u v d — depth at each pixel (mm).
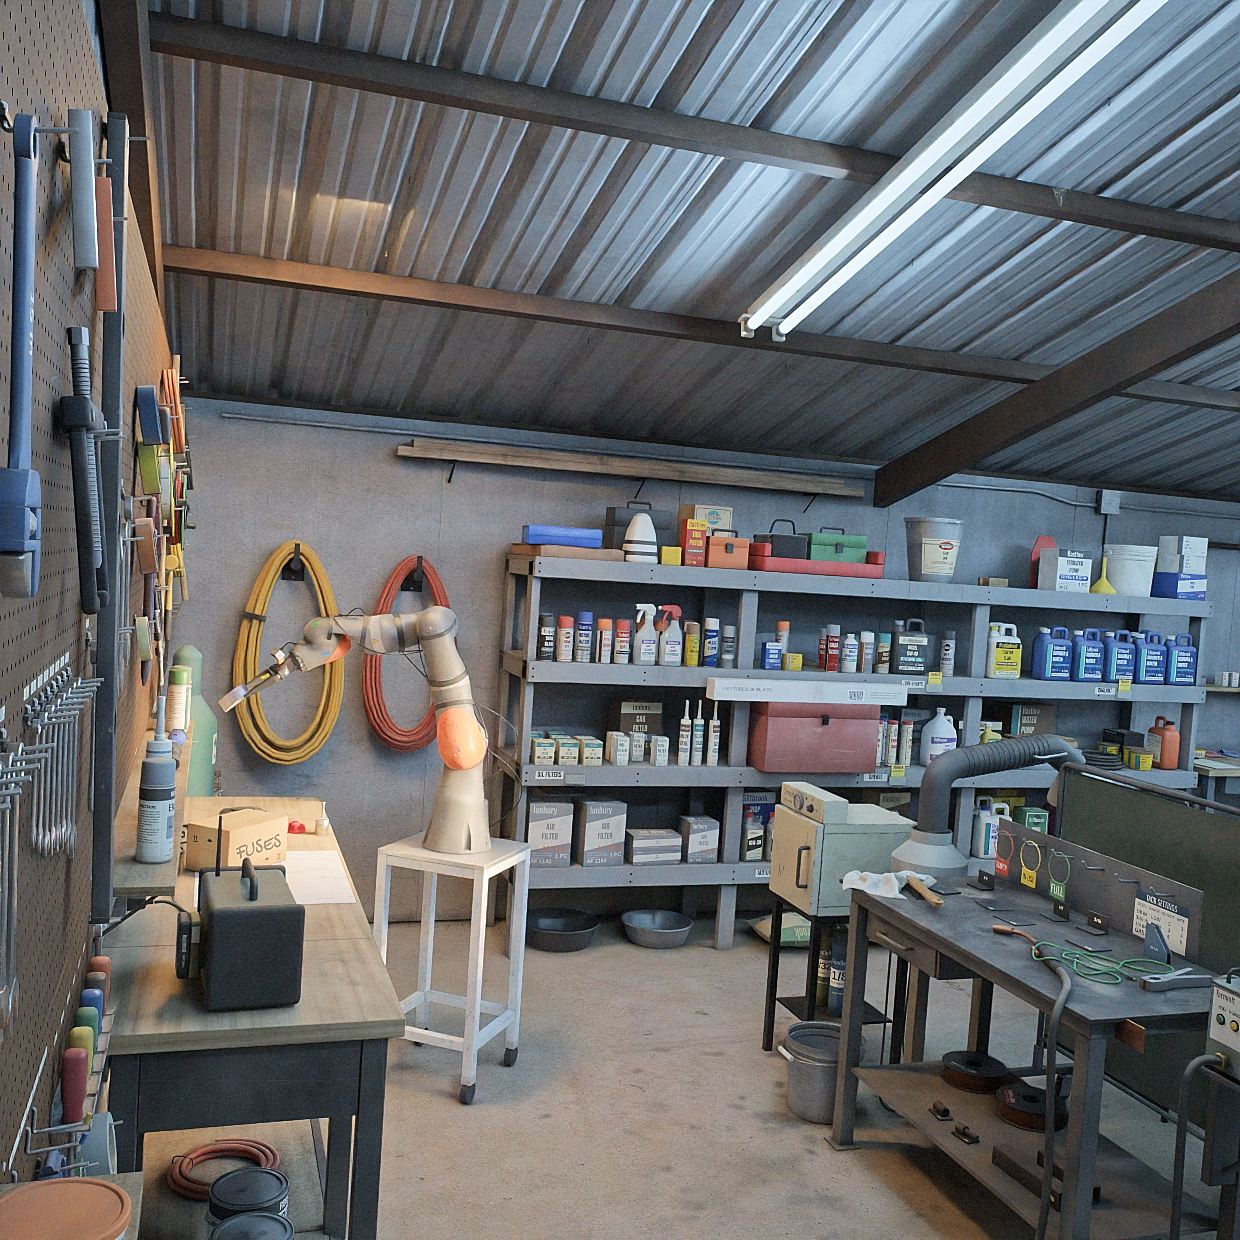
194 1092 2296
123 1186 1215
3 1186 1200
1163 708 7317
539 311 4606
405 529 5803
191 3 3004
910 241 4244
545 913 5968
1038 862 3931
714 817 6422
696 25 3105
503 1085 4219
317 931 2887
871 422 6086
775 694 5712
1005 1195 3170
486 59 3233
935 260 4381
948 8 3050
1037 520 6938
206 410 5483
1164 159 3743
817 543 5971
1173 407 5925
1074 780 4253
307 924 2934
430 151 3669
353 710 5784
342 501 5701
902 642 6092
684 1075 4402
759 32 3133
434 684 4165
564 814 5551
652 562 5600
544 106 3334
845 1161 3843
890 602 6670
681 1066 4479
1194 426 6204
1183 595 6579
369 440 5721
